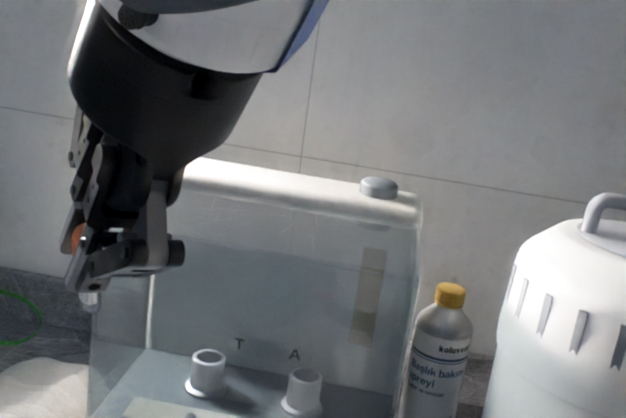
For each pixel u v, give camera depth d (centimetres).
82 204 36.0
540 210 97.5
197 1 17.0
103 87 29.4
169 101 29.0
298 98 97.7
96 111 30.1
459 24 92.8
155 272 34.7
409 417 88.9
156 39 26.5
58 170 104.4
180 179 32.6
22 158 104.6
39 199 105.9
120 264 32.5
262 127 99.3
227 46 26.8
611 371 59.4
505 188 97.3
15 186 105.9
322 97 97.2
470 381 102.7
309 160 99.6
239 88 30.0
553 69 92.8
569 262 63.0
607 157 94.7
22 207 106.6
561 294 61.7
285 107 98.2
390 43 94.4
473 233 99.4
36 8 98.9
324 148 98.9
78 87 30.4
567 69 92.6
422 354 86.5
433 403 87.2
